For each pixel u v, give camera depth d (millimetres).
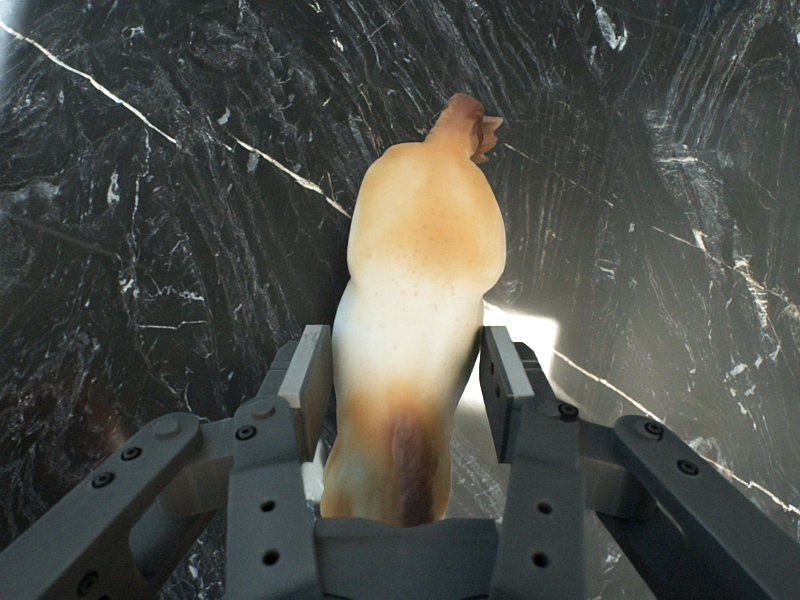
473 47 266
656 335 258
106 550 74
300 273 250
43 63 251
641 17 274
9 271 241
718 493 80
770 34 278
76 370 239
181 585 234
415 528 75
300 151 255
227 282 247
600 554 247
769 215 268
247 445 90
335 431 244
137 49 255
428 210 128
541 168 263
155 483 83
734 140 271
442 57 265
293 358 120
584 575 61
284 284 249
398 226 127
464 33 267
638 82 270
